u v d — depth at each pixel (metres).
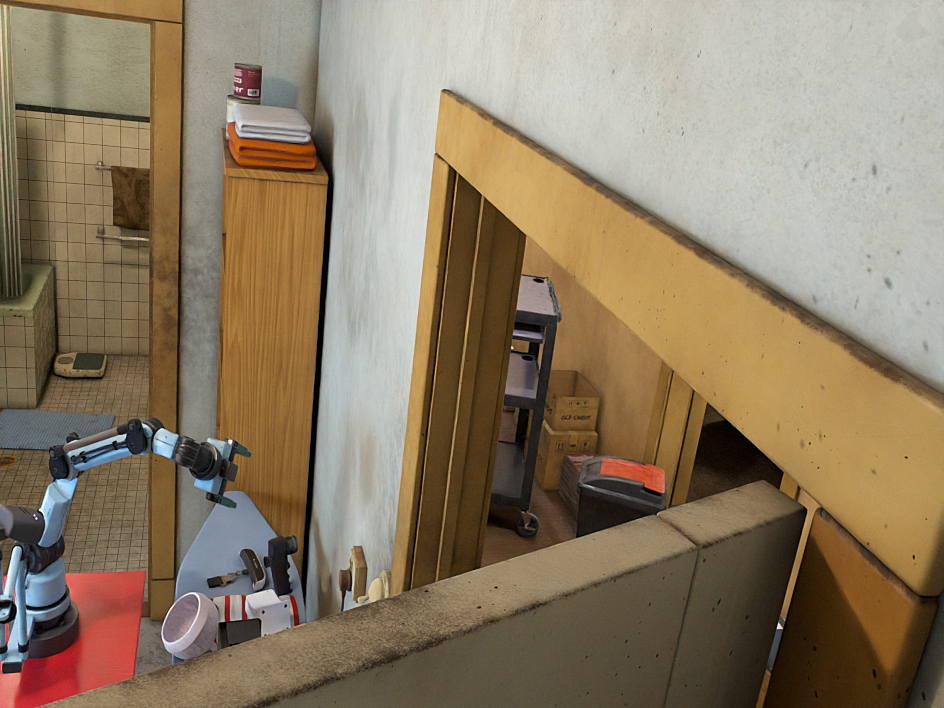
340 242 2.470
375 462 1.932
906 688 0.482
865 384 0.502
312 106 3.079
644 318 0.751
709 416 6.172
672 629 0.510
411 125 1.670
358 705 0.380
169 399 3.263
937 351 0.475
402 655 0.387
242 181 2.522
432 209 1.438
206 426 3.356
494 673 0.427
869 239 0.525
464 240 1.401
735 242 0.656
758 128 0.632
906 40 0.501
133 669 2.030
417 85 1.630
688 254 0.686
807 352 0.550
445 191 1.374
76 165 5.255
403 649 0.389
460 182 1.368
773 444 0.580
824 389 0.534
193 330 3.222
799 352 0.557
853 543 0.510
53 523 1.951
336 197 2.559
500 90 1.178
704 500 0.548
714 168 0.685
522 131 1.094
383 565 1.830
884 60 0.517
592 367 5.055
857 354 0.510
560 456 4.886
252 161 2.524
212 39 2.922
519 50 1.111
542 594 0.439
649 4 0.790
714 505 0.544
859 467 0.505
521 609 0.427
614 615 0.471
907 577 0.470
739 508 0.546
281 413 2.787
